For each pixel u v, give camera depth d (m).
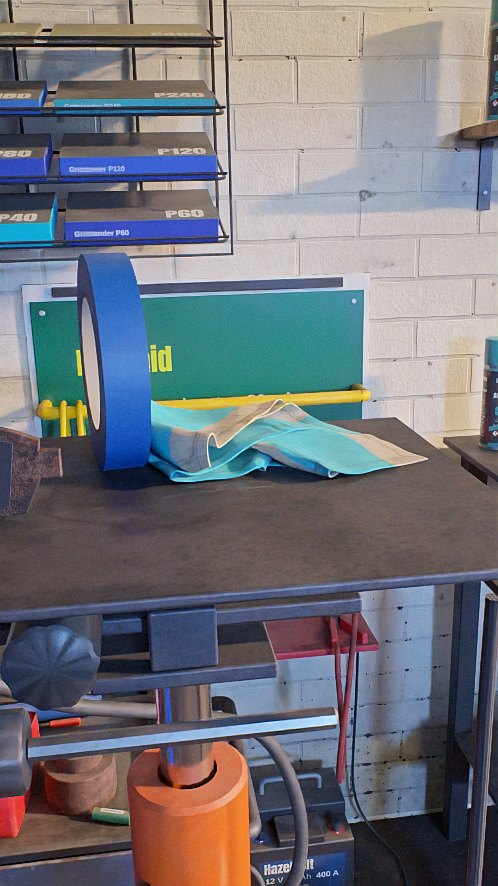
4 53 1.309
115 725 1.186
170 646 0.423
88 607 0.318
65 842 0.951
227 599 0.325
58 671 0.348
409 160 1.445
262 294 1.463
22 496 0.402
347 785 1.795
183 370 1.480
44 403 1.430
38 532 0.390
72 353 1.444
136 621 0.430
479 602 1.611
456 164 1.459
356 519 0.397
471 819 0.431
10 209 1.243
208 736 0.416
